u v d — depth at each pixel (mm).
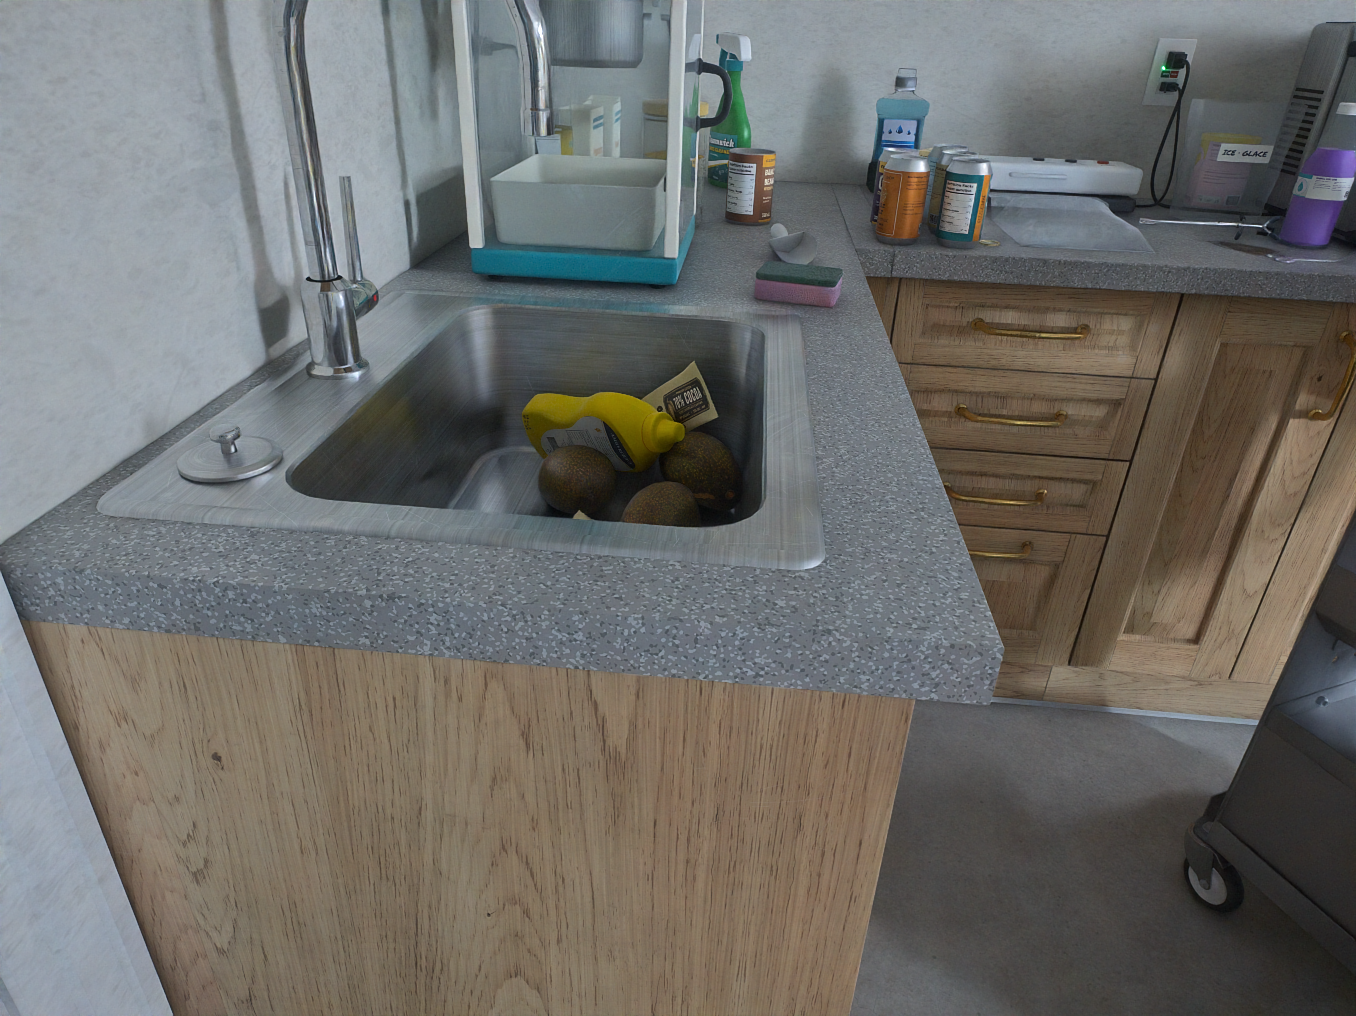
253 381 769
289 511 568
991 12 1686
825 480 637
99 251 592
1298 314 1333
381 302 976
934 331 1405
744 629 481
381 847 594
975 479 1516
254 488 594
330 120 895
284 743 557
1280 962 1314
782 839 554
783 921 590
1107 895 1407
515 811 565
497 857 588
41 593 518
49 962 579
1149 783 1621
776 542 554
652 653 495
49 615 525
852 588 515
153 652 531
